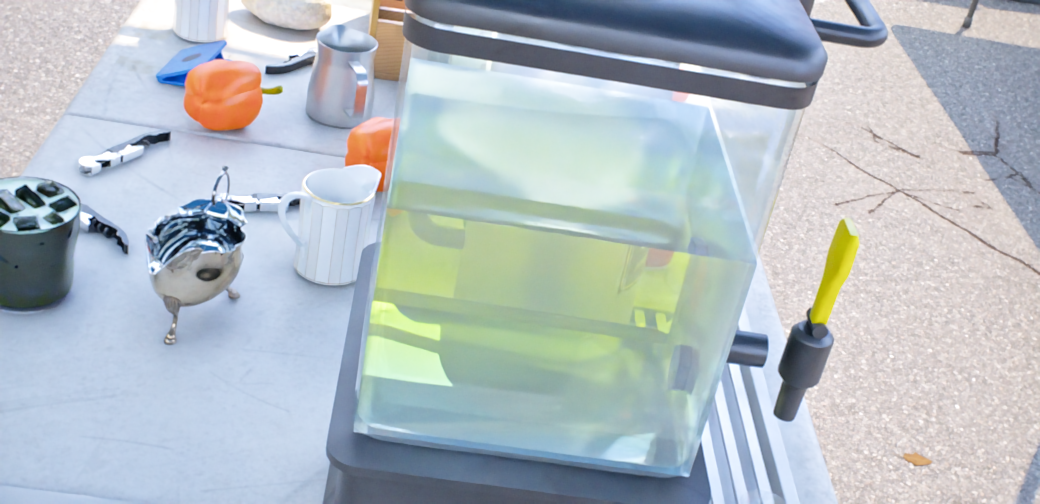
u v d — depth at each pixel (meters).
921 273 3.016
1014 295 3.006
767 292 1.340
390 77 1.611
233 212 1.144
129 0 3.529
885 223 3.203
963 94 4.072
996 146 3.757
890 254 3.069
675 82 0.621
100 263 1.169
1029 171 3.644
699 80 0.621
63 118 1.385
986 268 3.096
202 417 1.018
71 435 0.974
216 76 1.377
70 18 3.364
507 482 0.729
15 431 0.967
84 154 1.327
